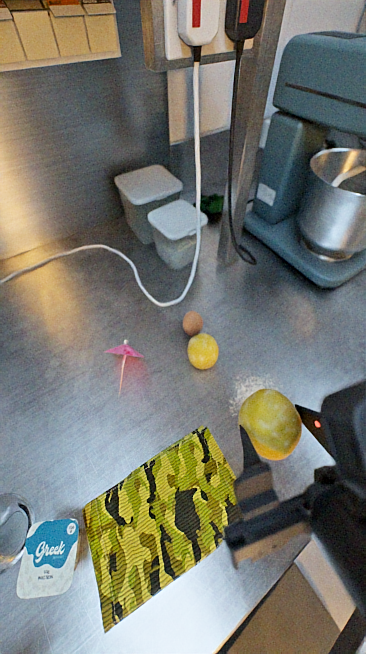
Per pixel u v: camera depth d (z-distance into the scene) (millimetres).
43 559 283
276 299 580
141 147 690
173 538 328
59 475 377
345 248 537
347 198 464
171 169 783
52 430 414
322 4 770
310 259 606
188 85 696
